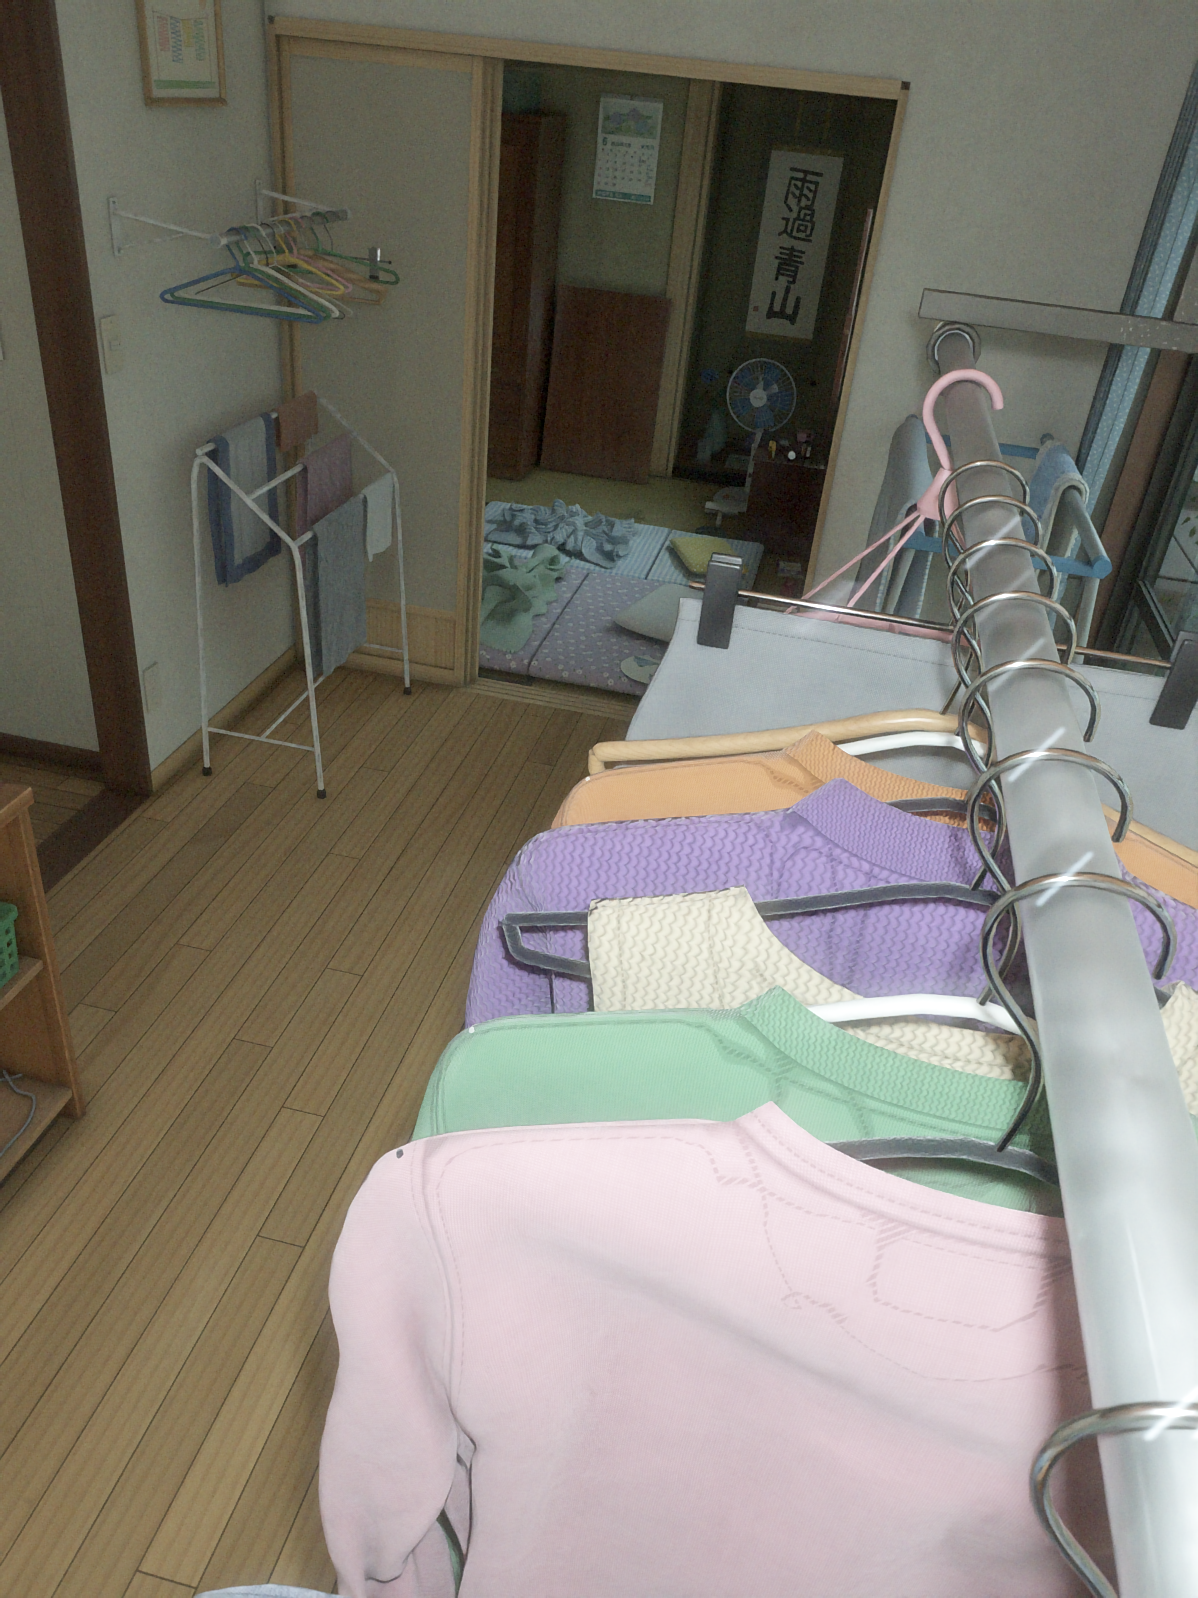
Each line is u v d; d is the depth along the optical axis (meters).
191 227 2.966
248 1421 1.834
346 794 3.389
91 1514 1.699
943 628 0.759
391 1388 0.495
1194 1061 0.508
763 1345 0.453
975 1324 0.405
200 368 3.134
